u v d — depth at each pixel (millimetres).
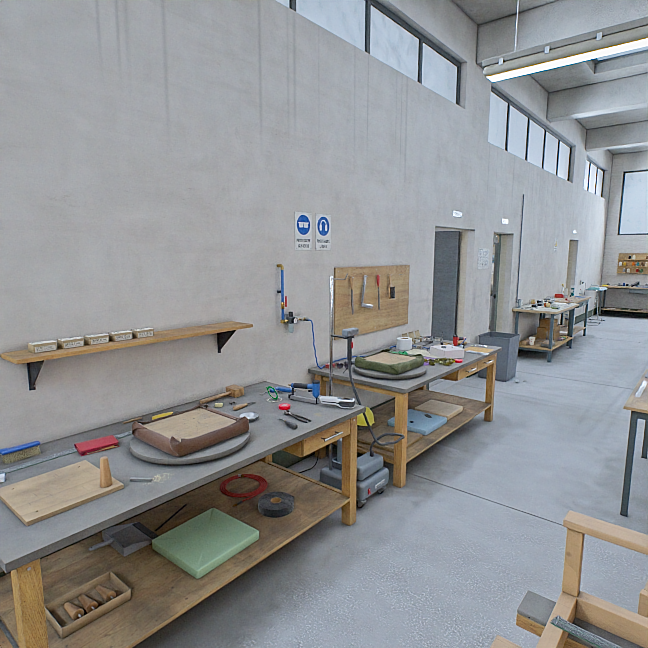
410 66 4940
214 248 3115
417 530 3017
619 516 3181
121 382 2707
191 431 2319
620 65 7184
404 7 4555
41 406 2390
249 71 3193
